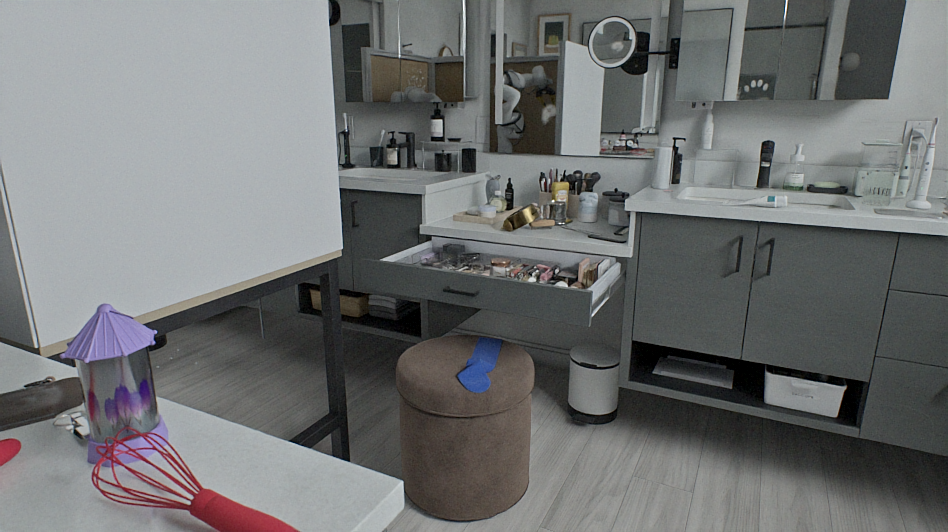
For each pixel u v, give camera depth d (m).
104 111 1.068
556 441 2.105
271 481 0.520
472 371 1.624
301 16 1.484
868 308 1.594
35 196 0.982
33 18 0.949
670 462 1.981
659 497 1.802
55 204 1.012
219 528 0.437
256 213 1.426
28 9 0.941
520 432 1.688
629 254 1.846
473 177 2.479
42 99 0.974
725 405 1.839
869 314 1.596
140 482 0.518
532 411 2.314
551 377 2.609
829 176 2.022
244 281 1.425
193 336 3.072
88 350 0.513
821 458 2.006
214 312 1.366
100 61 1.052
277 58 1.428
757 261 1.695
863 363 1.631
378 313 2.552
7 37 0.920
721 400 1.843
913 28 1.833
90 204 1.065
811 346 1.683
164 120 1.178
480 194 2.597
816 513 1.732
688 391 1.898
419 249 2.113
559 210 2.177
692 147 2.216
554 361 2.701
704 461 1.987
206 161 1.279
